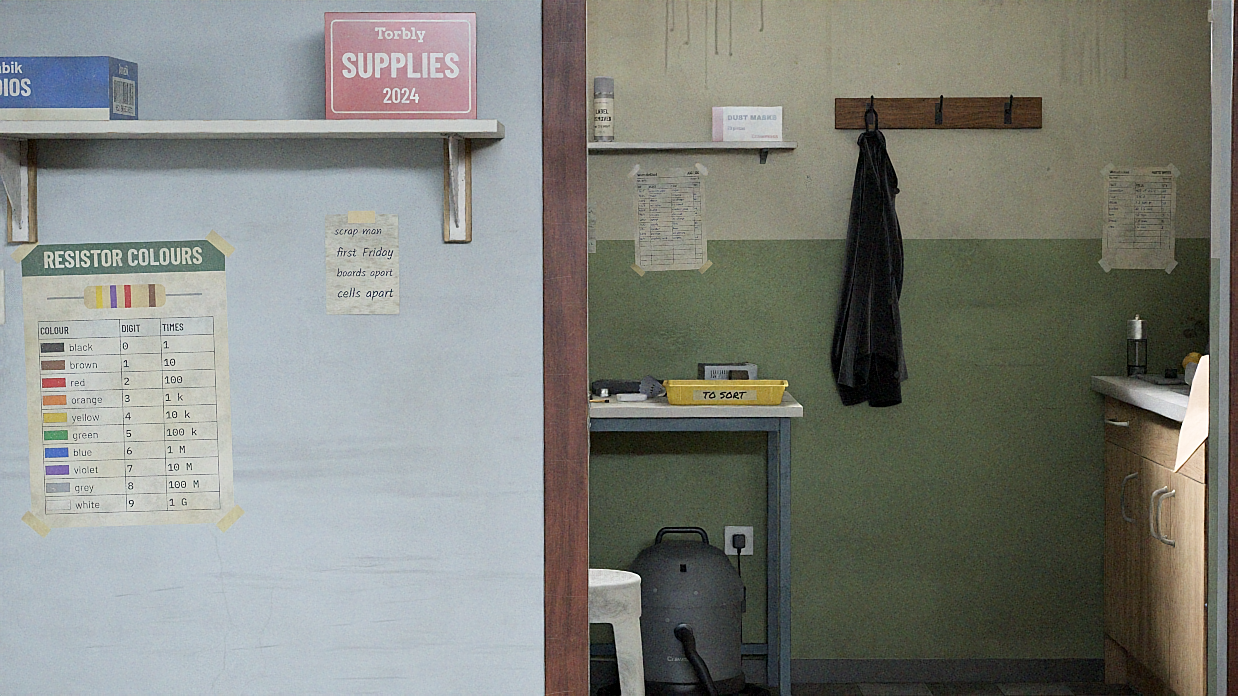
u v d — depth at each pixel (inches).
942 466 298.69
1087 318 297.94
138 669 152.02
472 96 142.26
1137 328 294.01
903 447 298.57
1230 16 150.73
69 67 141.78
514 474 151.56
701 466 298.57
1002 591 299.42
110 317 150.96
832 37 296.25
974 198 297.21
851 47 296.32
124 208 150.71
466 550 151.77
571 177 150.26
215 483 151.45
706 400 274.52
